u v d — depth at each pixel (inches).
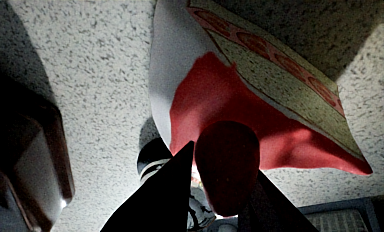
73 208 13.01
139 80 7.56
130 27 6.60
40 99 8.53
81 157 10.32
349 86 6.58
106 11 6.46
